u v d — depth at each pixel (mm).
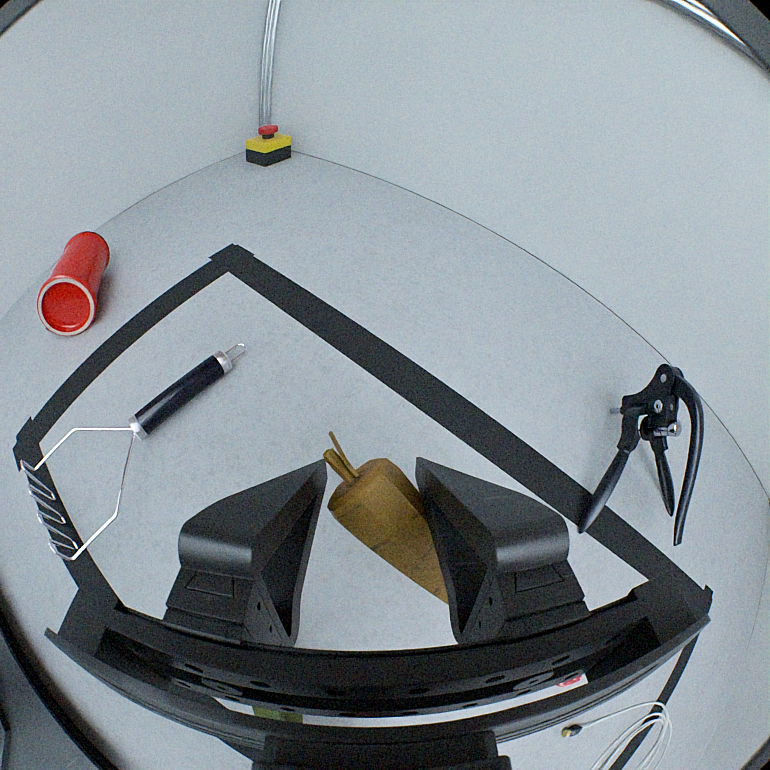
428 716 168
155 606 185
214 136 503
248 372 307
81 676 111
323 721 158
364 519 119
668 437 336
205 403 284
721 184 179
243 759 118
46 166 222
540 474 290
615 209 340
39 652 97
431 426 303
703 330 336
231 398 290
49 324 260
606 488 259
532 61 245
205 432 270
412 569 124
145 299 339
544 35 195
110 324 314
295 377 310
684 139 182
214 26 258
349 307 364
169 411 255
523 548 66
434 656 51
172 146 441
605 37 138
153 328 318
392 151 494
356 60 373
